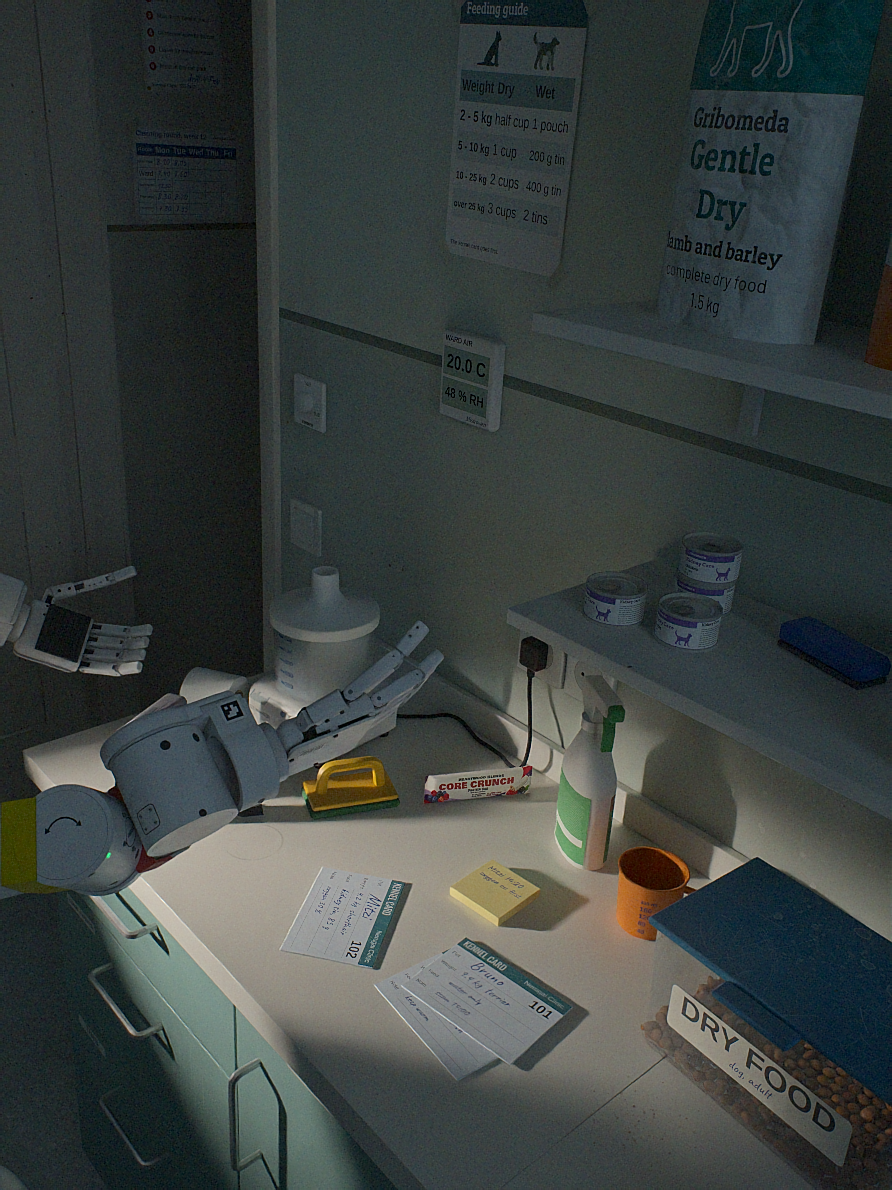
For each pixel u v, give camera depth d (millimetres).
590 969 1206
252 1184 1315
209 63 2700
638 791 1439
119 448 2745
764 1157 1004
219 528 3180
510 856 1378
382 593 1770
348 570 1829
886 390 813
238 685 1601
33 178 2355
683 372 1233
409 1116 1020
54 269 2492
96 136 2455
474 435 1517
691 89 985
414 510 1657
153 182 2706
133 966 1459
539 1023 1126
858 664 1037
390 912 1268
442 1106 1032
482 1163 980
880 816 1176
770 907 1087
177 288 2842
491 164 1374
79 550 2768
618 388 1308
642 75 1186
